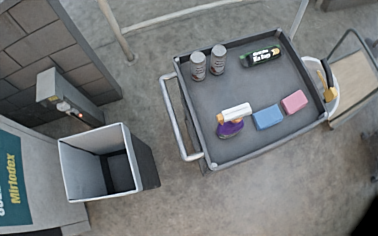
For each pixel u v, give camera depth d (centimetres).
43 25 86.2
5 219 57.8
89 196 104.3
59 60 111.4
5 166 75.2
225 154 66.3
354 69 143.5
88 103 144.8
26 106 141.0
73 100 121.4
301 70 72.5
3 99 123.1
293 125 66.3
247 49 82.0
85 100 140.9
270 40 82.5
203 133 70.5
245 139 67.4
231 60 80.8
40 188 95.8
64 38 98.7
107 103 175.3
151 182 115.0
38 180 97.4
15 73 105.9
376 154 102.4
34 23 82.9
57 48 102.9
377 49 156.5
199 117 73.0
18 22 78.6
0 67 96.2
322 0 175.2
